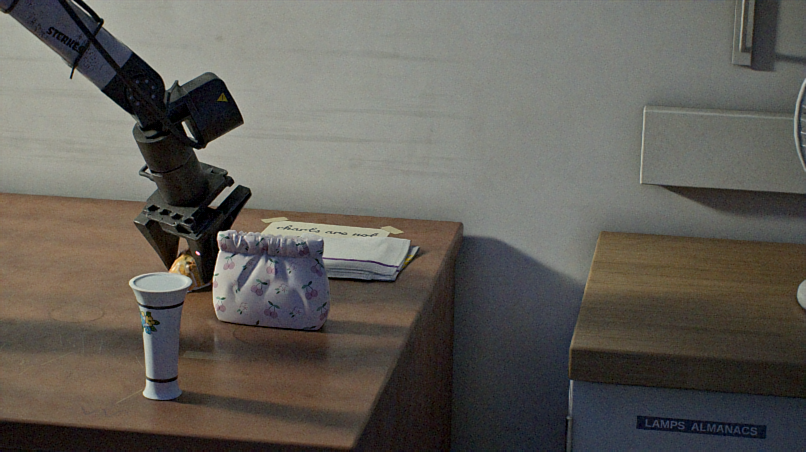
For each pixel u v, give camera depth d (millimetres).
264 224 2708
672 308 2410
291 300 2304
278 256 2307
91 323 2324
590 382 2305
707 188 2683
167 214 2417
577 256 2739
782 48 2616
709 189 2683
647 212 2706
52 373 2172
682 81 2649
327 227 2698
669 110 2636
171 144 2354
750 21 2605
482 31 2674
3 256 2556
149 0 2737
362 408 2092
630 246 2643
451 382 2795
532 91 2686
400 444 2366
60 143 2816
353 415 2074
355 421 2058
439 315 2629
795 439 2284
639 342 2296
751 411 2283
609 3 2636
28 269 2508
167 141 2349
